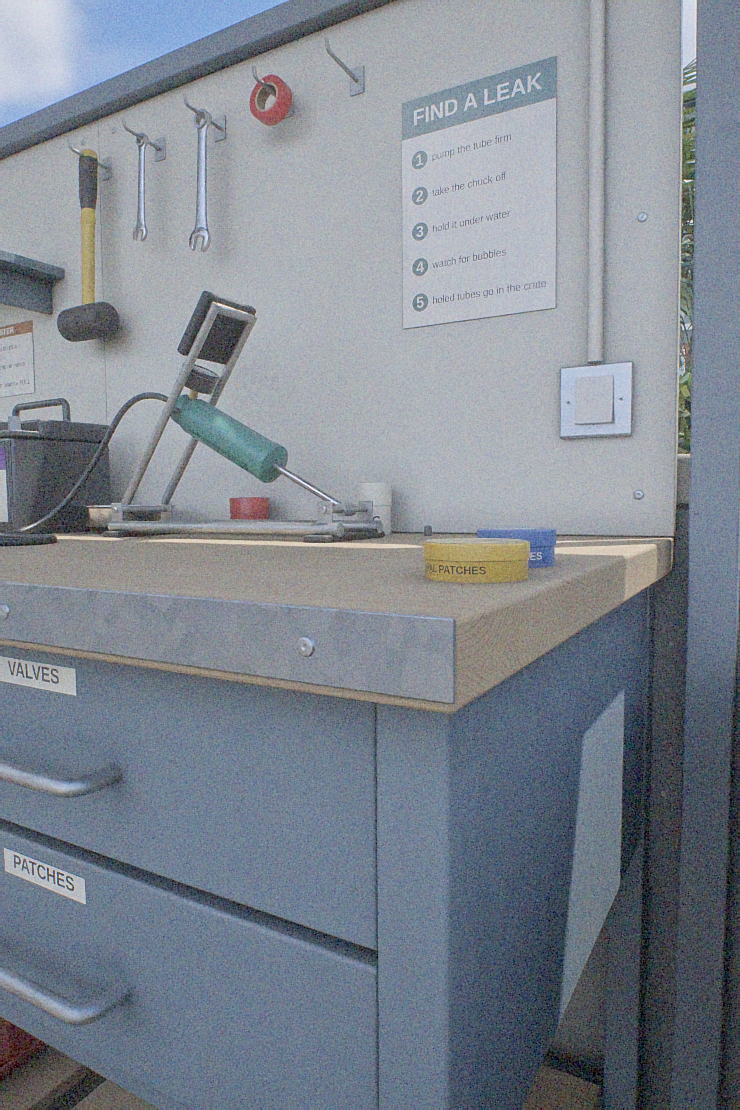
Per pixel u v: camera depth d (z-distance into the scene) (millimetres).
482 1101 408
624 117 838
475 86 921
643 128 828
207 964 438
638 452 856
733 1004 871
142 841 460
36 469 1097
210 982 438
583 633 577
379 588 393
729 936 868
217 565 541
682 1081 835
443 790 343
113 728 466
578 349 883
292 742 394
